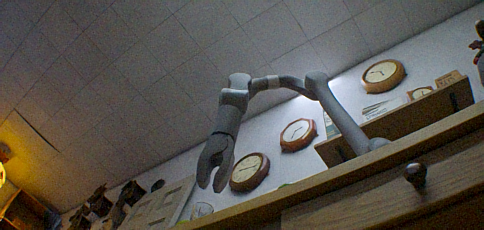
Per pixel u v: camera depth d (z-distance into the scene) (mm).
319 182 522
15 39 2117
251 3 1843
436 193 390
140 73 2209
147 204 2222
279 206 561
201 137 2503
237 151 2115
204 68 2139
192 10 1903
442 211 382
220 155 754
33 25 2037
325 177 522
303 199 544
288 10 1845
